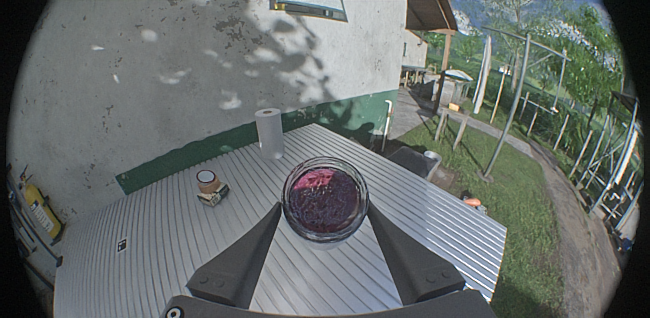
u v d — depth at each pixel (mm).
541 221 1170
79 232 308
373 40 1530
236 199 677
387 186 742
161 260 392
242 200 659
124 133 580
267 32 909
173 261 405
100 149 485
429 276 58
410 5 2772
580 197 1218
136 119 611
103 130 476
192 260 433
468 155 2463
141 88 574
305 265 459
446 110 2474
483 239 476
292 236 539
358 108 1829
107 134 501
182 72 701
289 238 533
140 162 697
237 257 73
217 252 463
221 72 851
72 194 353
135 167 680
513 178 1903
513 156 2429
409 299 57
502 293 740
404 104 4702
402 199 684
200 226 536
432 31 3270
